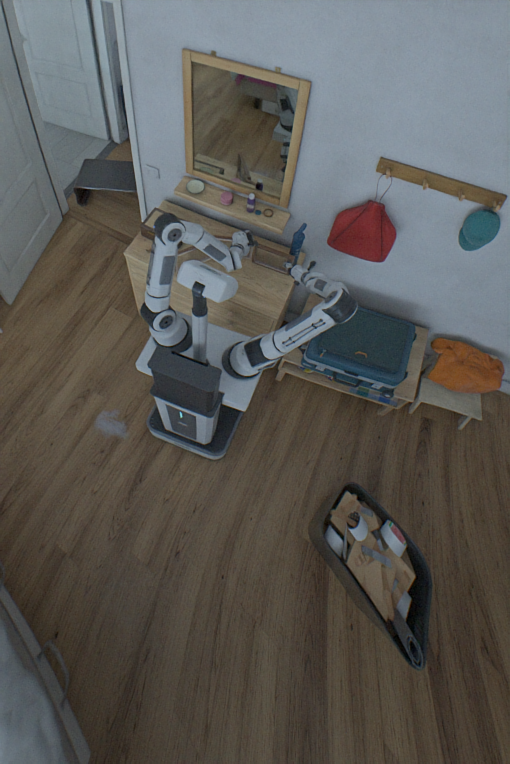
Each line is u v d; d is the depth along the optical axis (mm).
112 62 3821
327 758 1405
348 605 1593
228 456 2095
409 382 1949
